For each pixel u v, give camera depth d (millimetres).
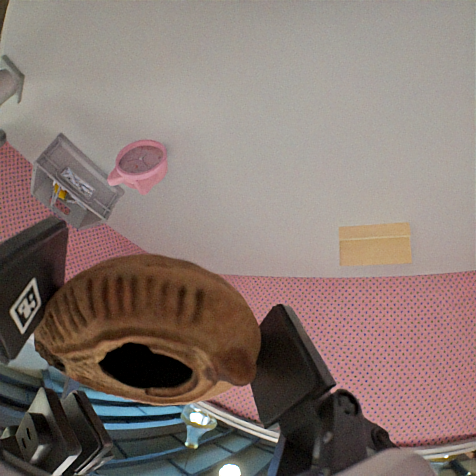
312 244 599
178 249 933
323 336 677
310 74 210
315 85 222
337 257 628
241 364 53
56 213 642
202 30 180
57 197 643
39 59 180
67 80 245
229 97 274
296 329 62
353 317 655
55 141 377
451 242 376
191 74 246
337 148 303
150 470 1326
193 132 351
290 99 254
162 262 54
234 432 3155
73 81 250
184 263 59
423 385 373
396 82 168
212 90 267
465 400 231
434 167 245
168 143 387
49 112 320
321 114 260
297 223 527
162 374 77
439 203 301
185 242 835
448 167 228
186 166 439
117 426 1800
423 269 537
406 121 209
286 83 233
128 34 181
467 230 314
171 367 81
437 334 434
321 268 731
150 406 3384
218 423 3496
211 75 244
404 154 257
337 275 752
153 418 2851
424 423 288
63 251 51
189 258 1006
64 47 176
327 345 650
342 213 442
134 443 1807
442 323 440
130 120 343
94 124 358
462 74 97
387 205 371
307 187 406
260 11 147
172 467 1548
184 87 268
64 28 140
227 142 357
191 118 323
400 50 128
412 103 181
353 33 138
